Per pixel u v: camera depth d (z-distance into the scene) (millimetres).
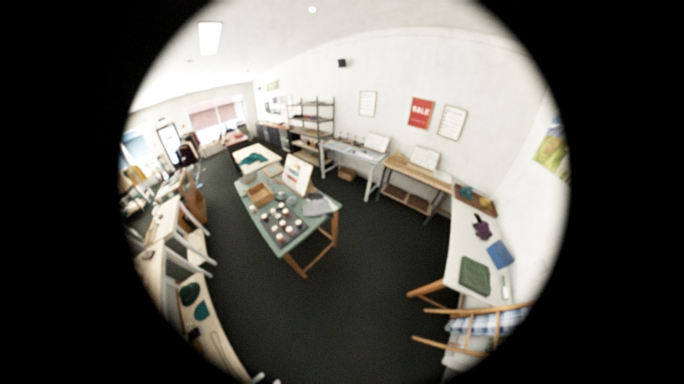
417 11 629
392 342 697
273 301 994
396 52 1361
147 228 1002
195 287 670
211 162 3606
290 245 807
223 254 1293
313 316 934
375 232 1883
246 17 628
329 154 3502
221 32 692
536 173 543
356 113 2402
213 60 1315
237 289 986
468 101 1131
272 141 4564
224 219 1788
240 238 1571
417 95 1565
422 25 849
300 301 1052
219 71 1991
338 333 804
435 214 2168
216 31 624
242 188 1257
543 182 441
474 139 1301
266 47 1608
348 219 2076
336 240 1549
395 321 882
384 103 1963
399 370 443
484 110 1032
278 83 3391
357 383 377
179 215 1132
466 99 1137
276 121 4616
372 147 2315
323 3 682
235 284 1026
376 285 1246
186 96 2490
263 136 5047
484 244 805
